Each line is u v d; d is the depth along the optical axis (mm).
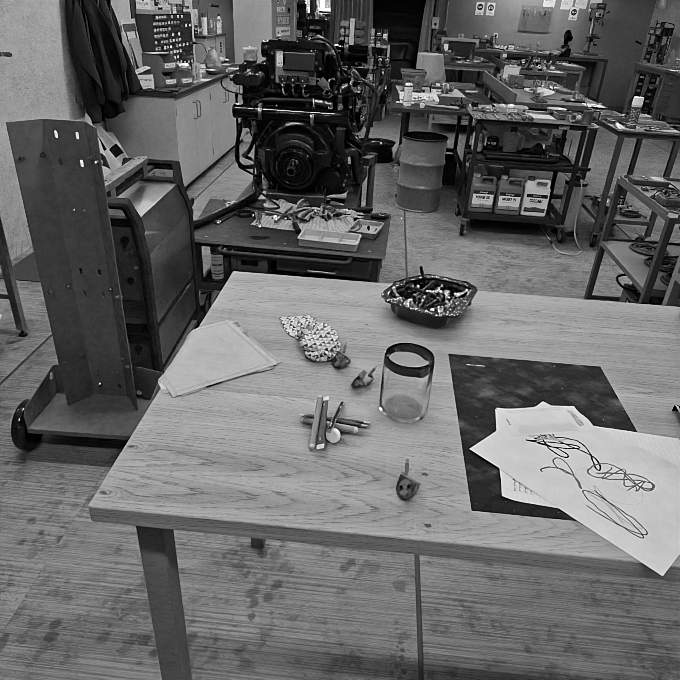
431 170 4794
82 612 1626
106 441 2247
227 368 1079
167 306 2424
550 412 1011
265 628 1611
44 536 1844
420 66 5953
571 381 1103
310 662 1534
